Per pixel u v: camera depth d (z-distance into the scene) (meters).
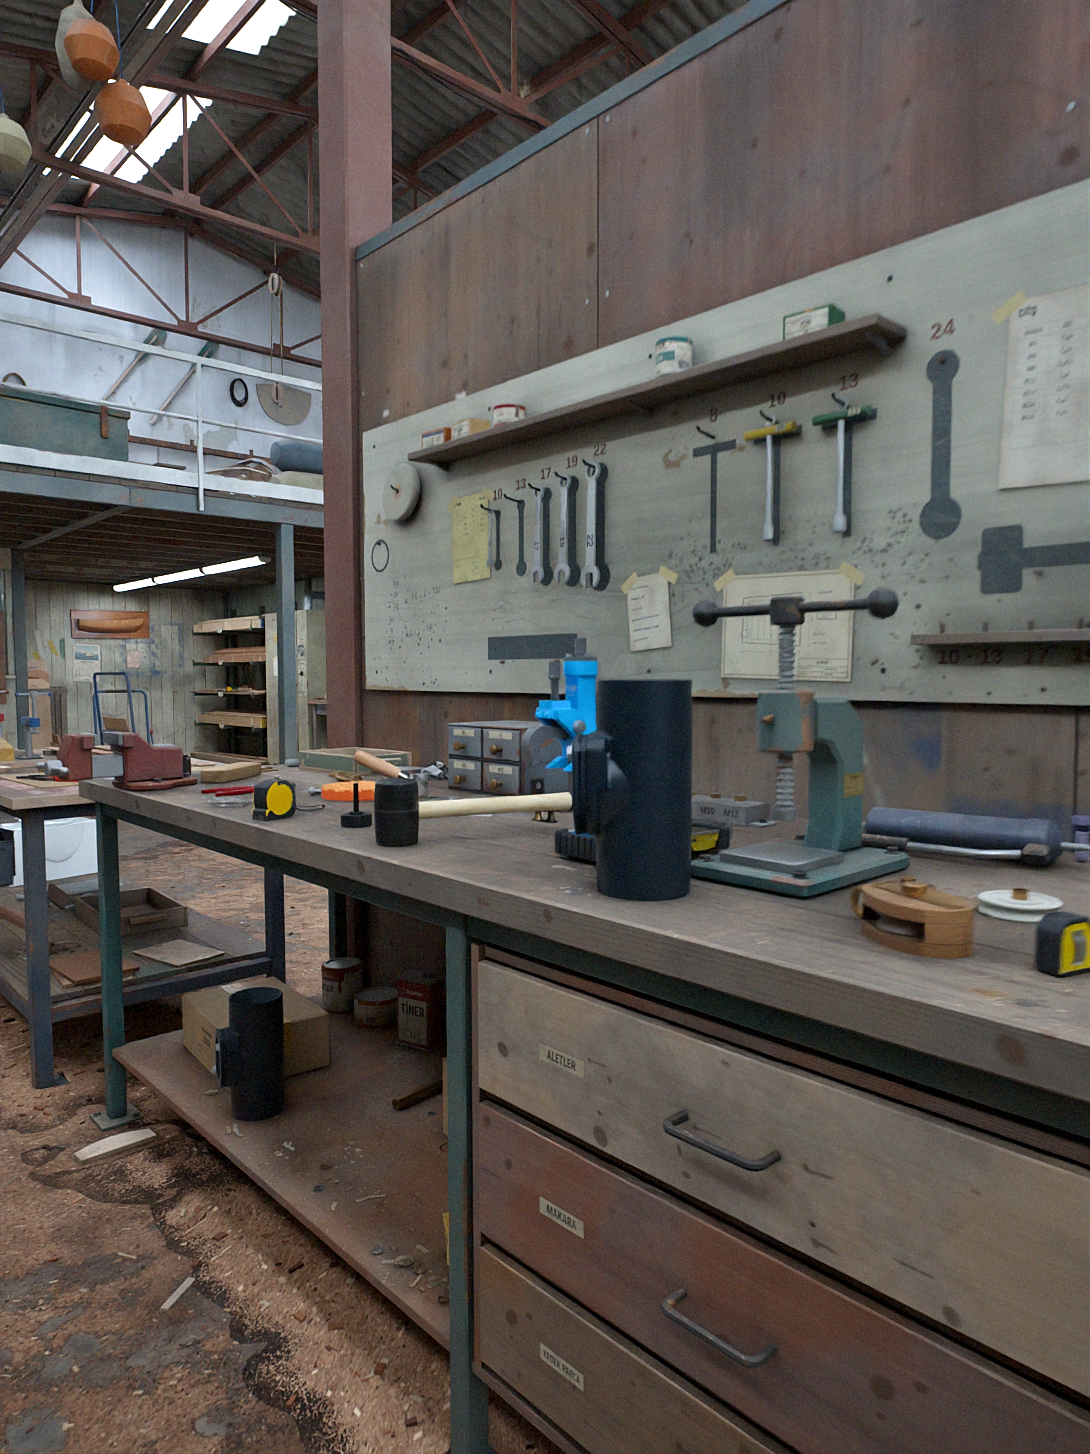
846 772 1.213
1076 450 1.314
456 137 9.702
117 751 2.063
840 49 1.573
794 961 0.833
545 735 1.697
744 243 1.730
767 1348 0.882
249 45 8.501
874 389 1.533
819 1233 0.848
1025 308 1.355
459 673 2.380
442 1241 1.527
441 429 2.273
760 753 1.753
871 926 0.903
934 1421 0.774
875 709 1.580
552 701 1.692
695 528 1.814
